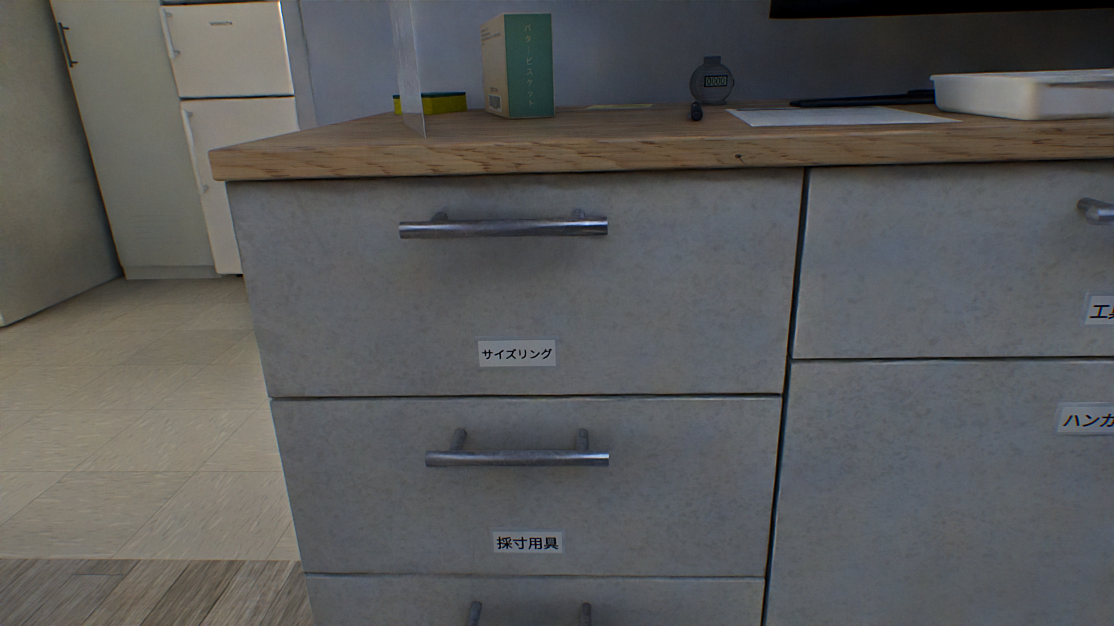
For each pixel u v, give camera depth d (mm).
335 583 632
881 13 740
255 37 2696
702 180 485
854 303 512
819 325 519
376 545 614
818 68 893
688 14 878
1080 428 537
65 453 1693
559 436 565
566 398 555
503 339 534
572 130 539
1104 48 868
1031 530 574
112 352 2322
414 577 626
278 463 1617
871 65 889
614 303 521
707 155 467
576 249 508
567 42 897
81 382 2095
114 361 2246
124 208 3046
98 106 2892
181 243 3087
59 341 2439
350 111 942
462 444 549
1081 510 565
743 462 565
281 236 515
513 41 653
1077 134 450
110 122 2913
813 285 508
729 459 565
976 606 605
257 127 2820
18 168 2657
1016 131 452
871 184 480
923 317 513
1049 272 496
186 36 2707
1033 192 477
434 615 639
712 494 577
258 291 532
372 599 636
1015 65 880
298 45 909
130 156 2961
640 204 493
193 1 2724
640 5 877
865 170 477
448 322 533
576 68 908
